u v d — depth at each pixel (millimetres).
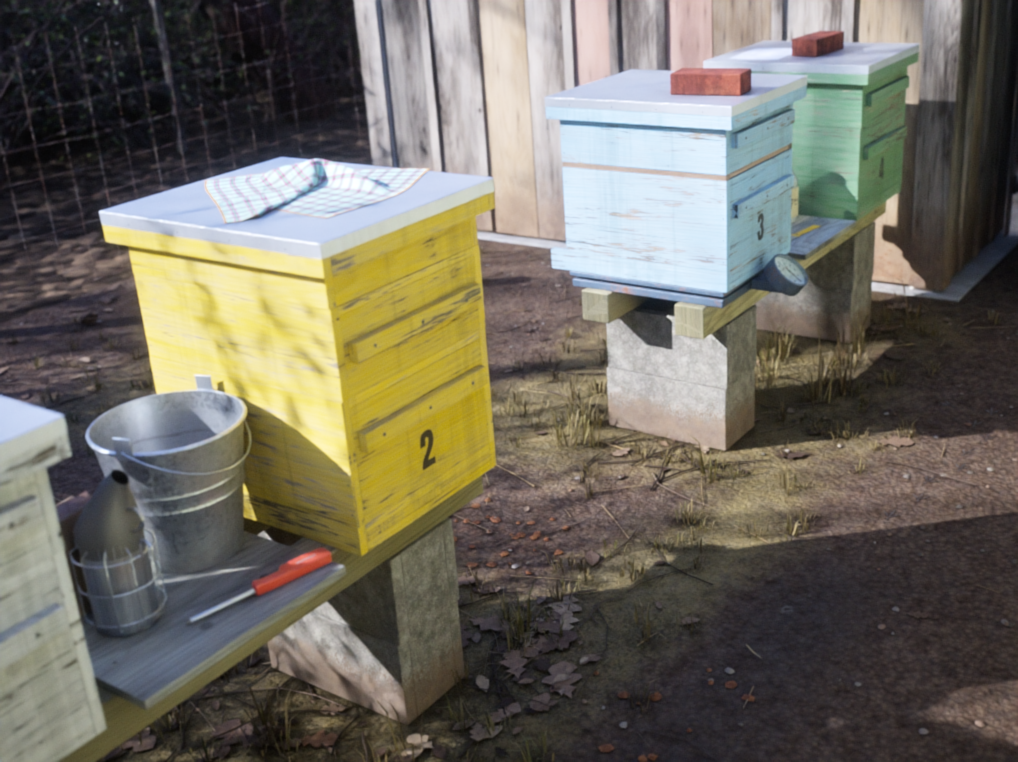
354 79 10495
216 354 2254
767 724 2442
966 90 4549
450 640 2584
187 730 2551
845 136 3903
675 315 3364
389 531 2266
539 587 2969
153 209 2246
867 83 3776
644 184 3303
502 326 4697
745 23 4770
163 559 2152
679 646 2707
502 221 5813
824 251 3951
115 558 1936
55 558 1677
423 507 2338
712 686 2567
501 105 5581
